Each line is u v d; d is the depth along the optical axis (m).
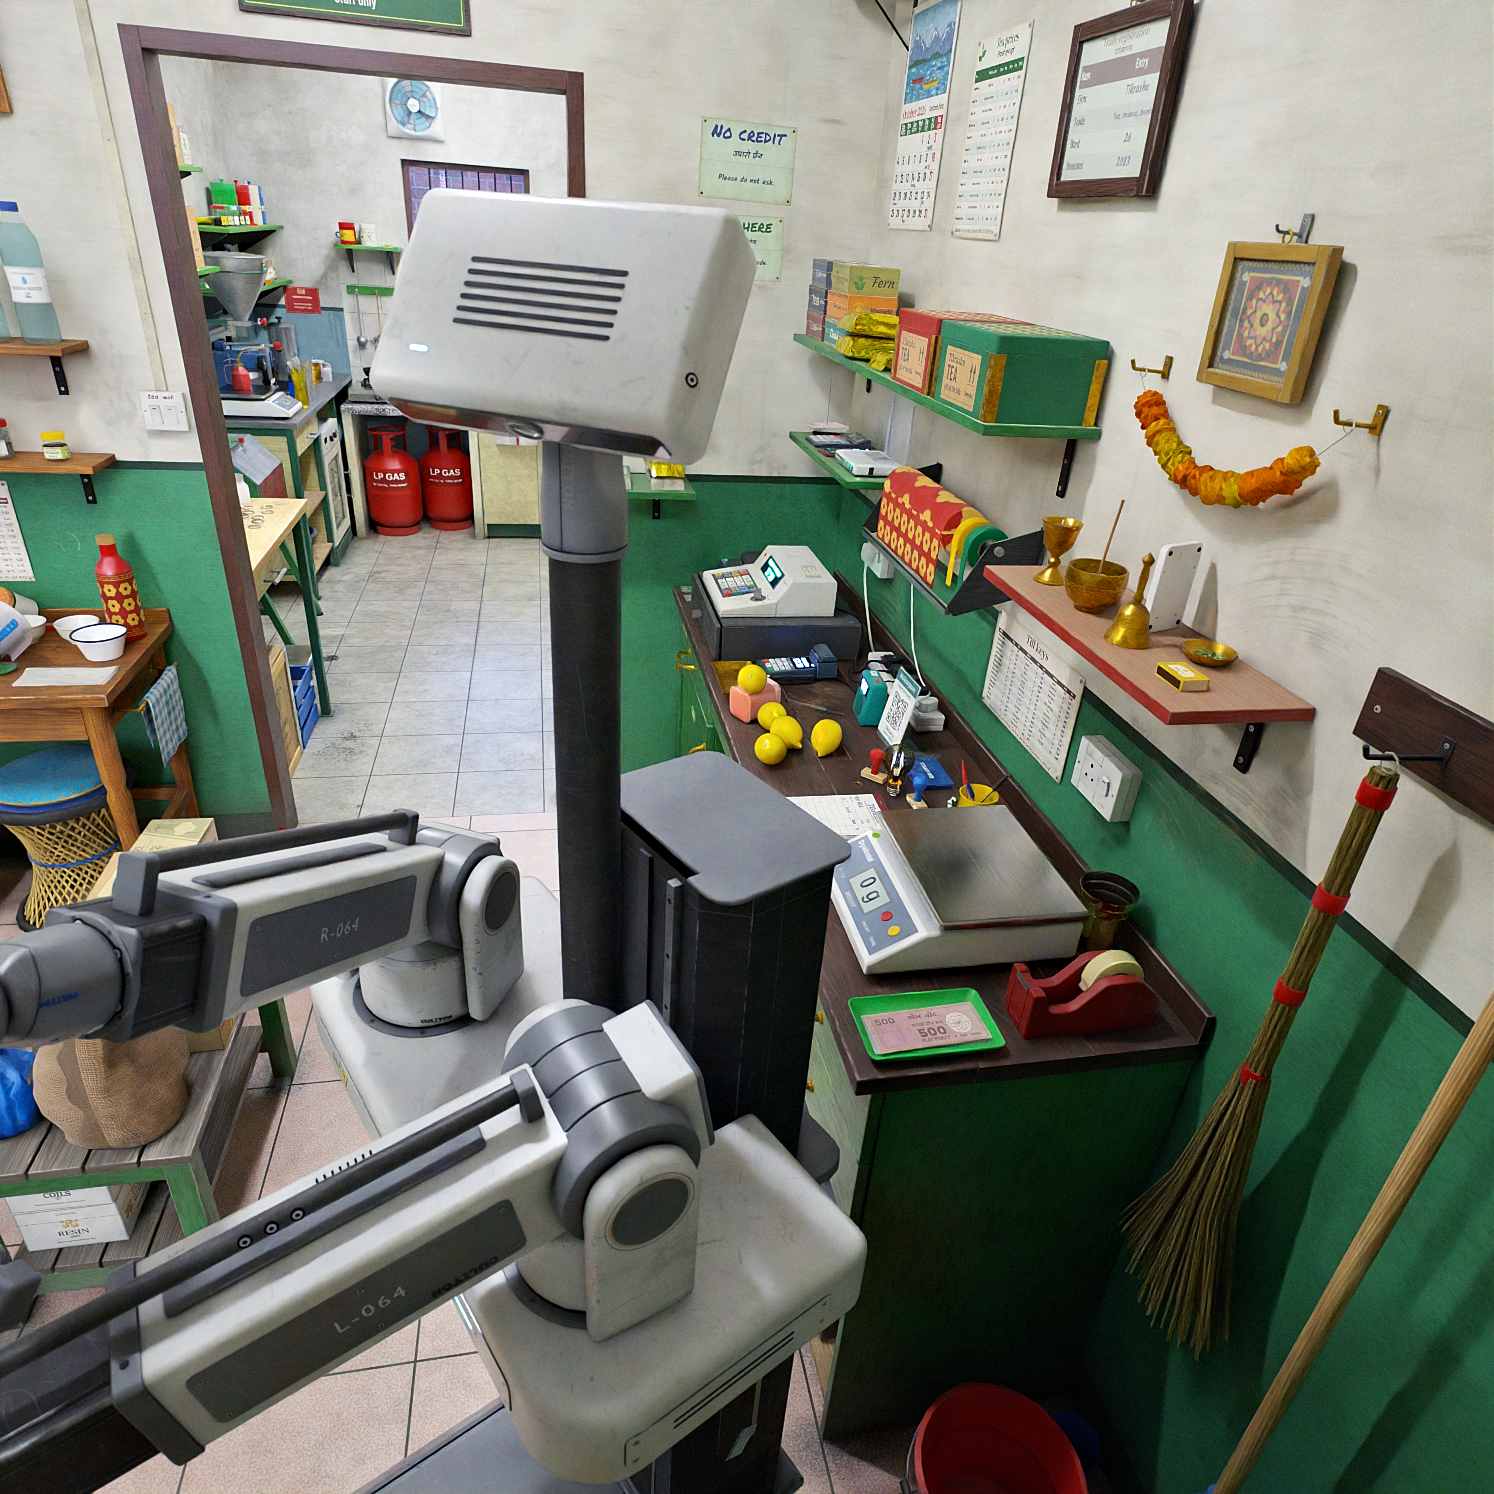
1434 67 0.951
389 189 5.459
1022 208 1.761
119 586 2.469
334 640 4.476
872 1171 1.332
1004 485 1.866
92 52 2.079
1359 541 1.058
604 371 0.558
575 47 2.246
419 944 0.930
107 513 2.523
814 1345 1.696
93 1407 0.536
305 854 0.777
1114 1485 1.606
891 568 2.469
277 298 5.604
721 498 2.817
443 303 0.595
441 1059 0.905
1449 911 0.966
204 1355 0.549
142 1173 1.623
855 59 2.364
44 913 2.601
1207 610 1.305
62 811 2.439
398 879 0.818
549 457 0.642
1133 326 1.445
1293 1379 1.075
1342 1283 0.999
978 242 1.940
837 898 1.510
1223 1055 1.304
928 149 2.155
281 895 0.683
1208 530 1.298
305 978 0.726
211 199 4.966
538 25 2.214
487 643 4.566
